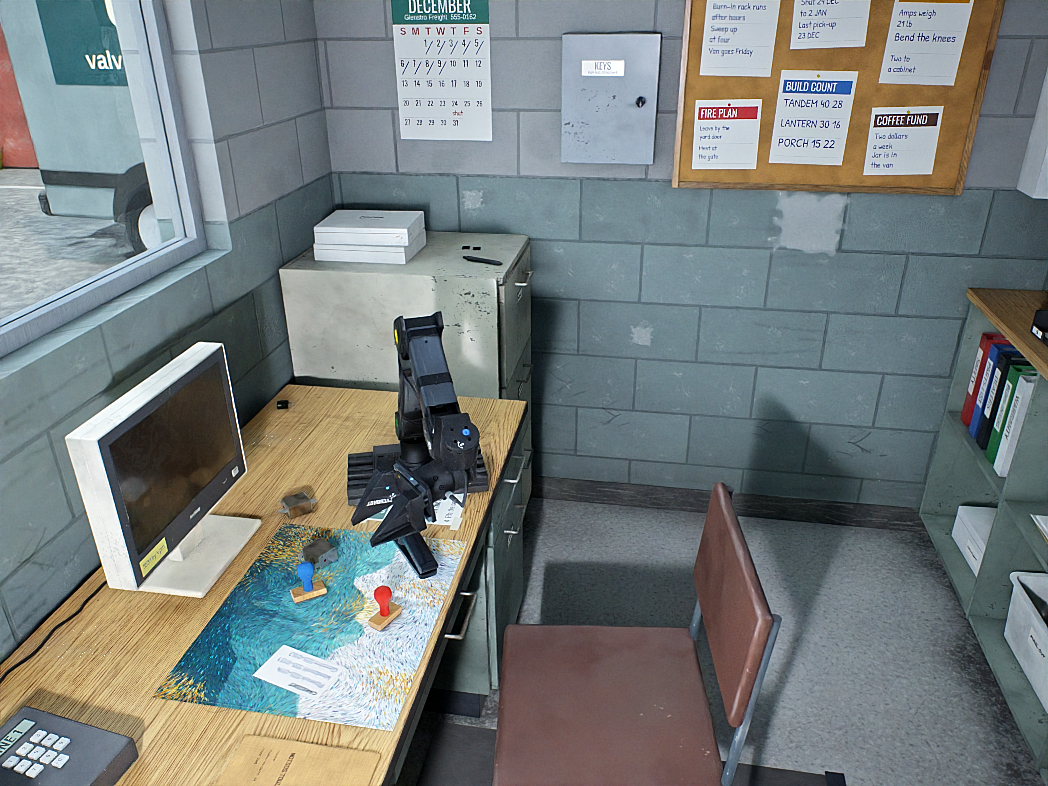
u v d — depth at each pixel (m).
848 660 2.335
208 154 2.000
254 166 2.186
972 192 2.376
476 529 1.667
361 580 1.520
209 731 1.210
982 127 2.298
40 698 1.271
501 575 2.042
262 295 2.279
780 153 2.410
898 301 2.551
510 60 2.441
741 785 1.963
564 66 2.344
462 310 2.277
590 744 1.485
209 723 1.224
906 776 1.985
